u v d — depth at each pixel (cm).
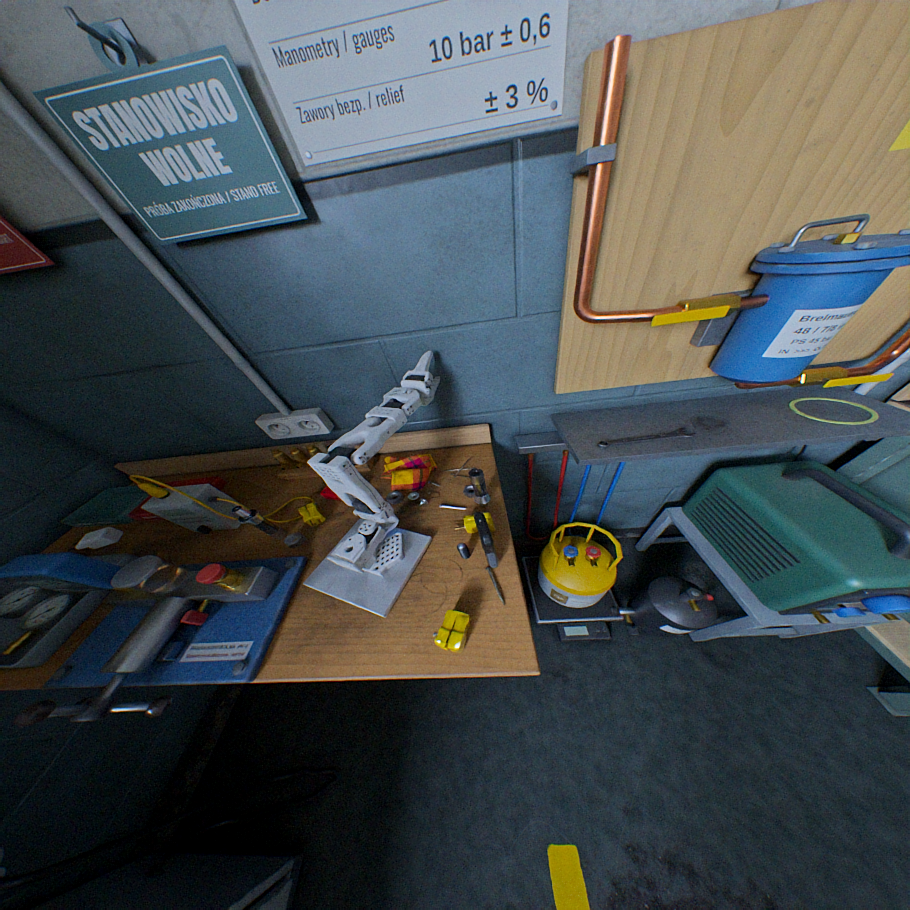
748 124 31.9
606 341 52.2
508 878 65.6
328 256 42.2
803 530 59.2
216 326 49.5
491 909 62.9
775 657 90.3
